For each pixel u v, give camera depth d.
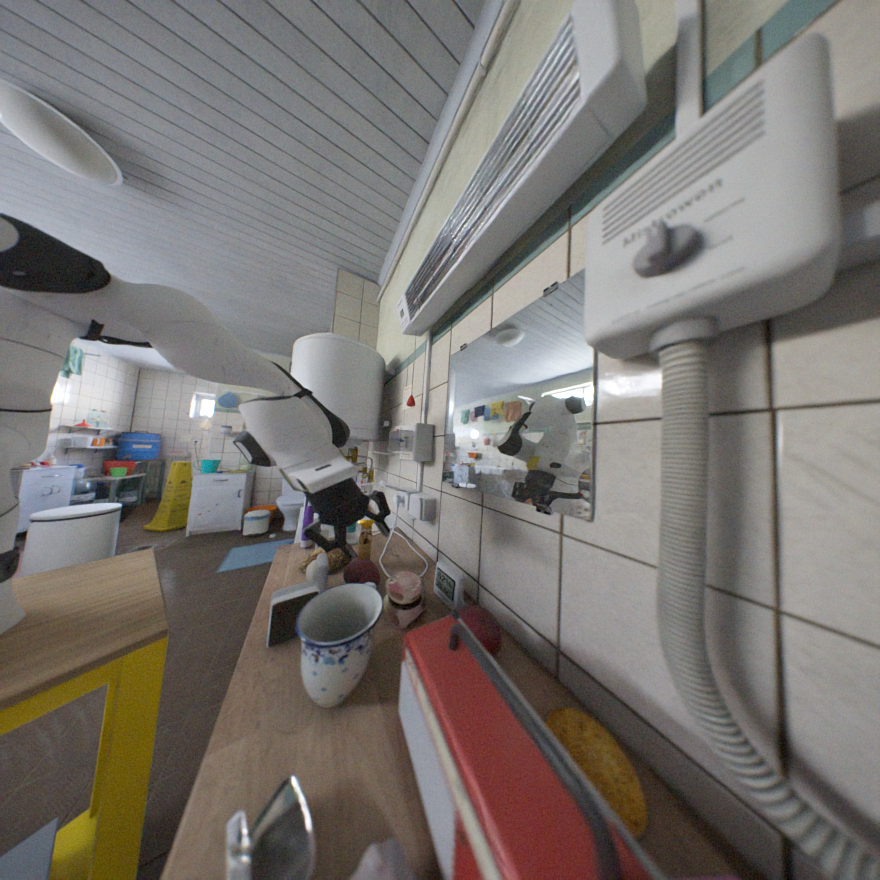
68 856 0.396
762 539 0.164
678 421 0.170
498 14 0.523
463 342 0.537
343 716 0.230
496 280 0.451
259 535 2.062
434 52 0.590
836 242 0.115
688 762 0.185
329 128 0.739
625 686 0.223
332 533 0.796
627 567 0.230
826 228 0.114
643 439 0.228
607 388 0.260
